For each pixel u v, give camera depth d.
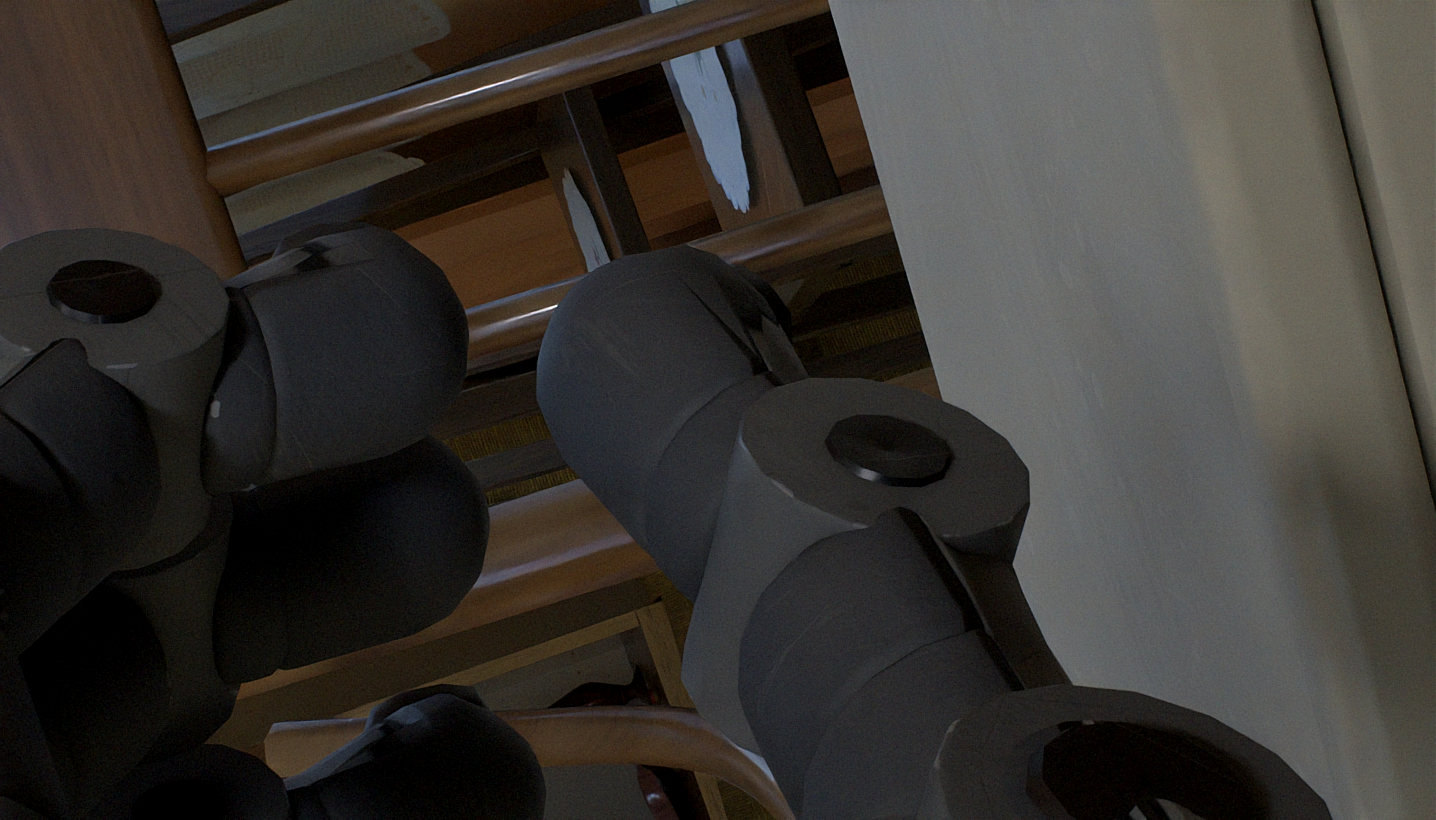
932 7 0.453
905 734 0.203
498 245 2.884
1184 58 0.306
